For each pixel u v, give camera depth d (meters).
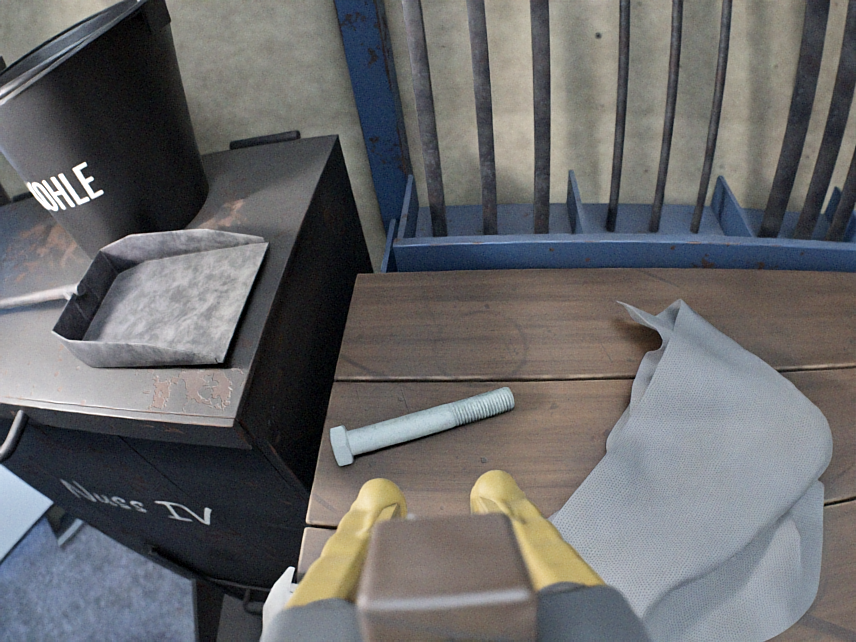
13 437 0.310
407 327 0.447
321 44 0.477
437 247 0.469
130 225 0.377
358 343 0.442
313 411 0.430
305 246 0.418
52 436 0.405
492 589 0.080
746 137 0.500
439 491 0.349
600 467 0.324
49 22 0.423
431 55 0.482
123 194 0.353
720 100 0.399
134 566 1.173
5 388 0.328
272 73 0.504
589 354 0.405
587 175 0.580
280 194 0.430
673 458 0.332
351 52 0.443
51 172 0.307
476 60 0.376
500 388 0.379
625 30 0.371
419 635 0.079
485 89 0.394
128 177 0.346
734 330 0.399
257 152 0.490
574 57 0.466
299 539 0.538
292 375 0.388
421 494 0.349
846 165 0.491
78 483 0.522
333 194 0.490
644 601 0.255
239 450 0.355
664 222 0.525
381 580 0.085
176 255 0.386
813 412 0.291
